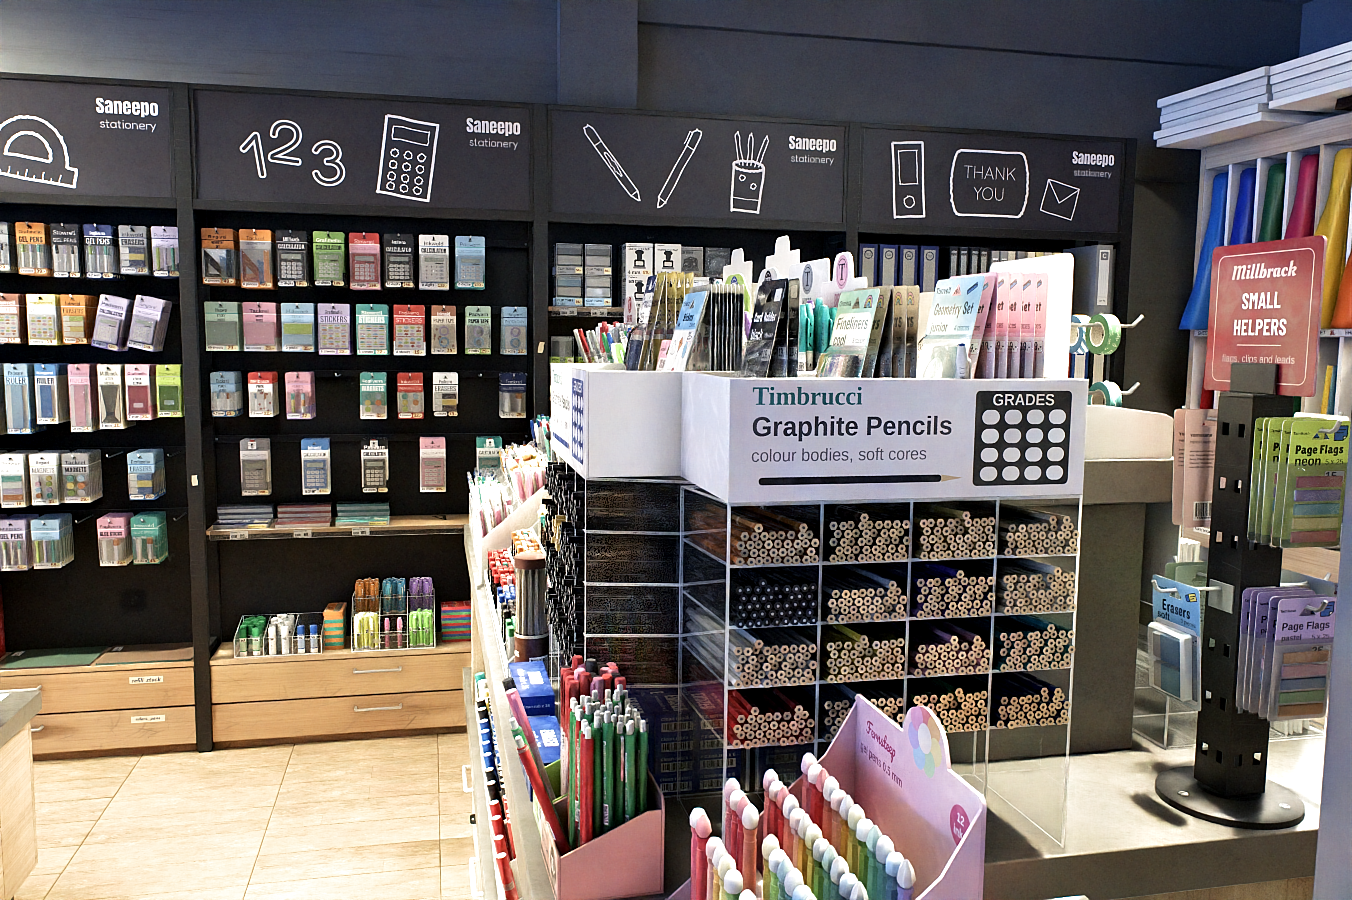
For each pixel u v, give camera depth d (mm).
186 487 3950
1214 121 4123
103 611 3933
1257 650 1043
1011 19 4499
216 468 3966
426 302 4066
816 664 926
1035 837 1033
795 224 4101
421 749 3886
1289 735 1311
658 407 1066
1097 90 4663
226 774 3647
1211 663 1111
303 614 4090
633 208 3964
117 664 3750
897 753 834
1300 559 3999
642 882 915
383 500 4110
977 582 957
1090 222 4377
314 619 4101
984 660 962
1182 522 1162
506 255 4112
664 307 1315
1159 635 1096
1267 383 1054
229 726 3846
